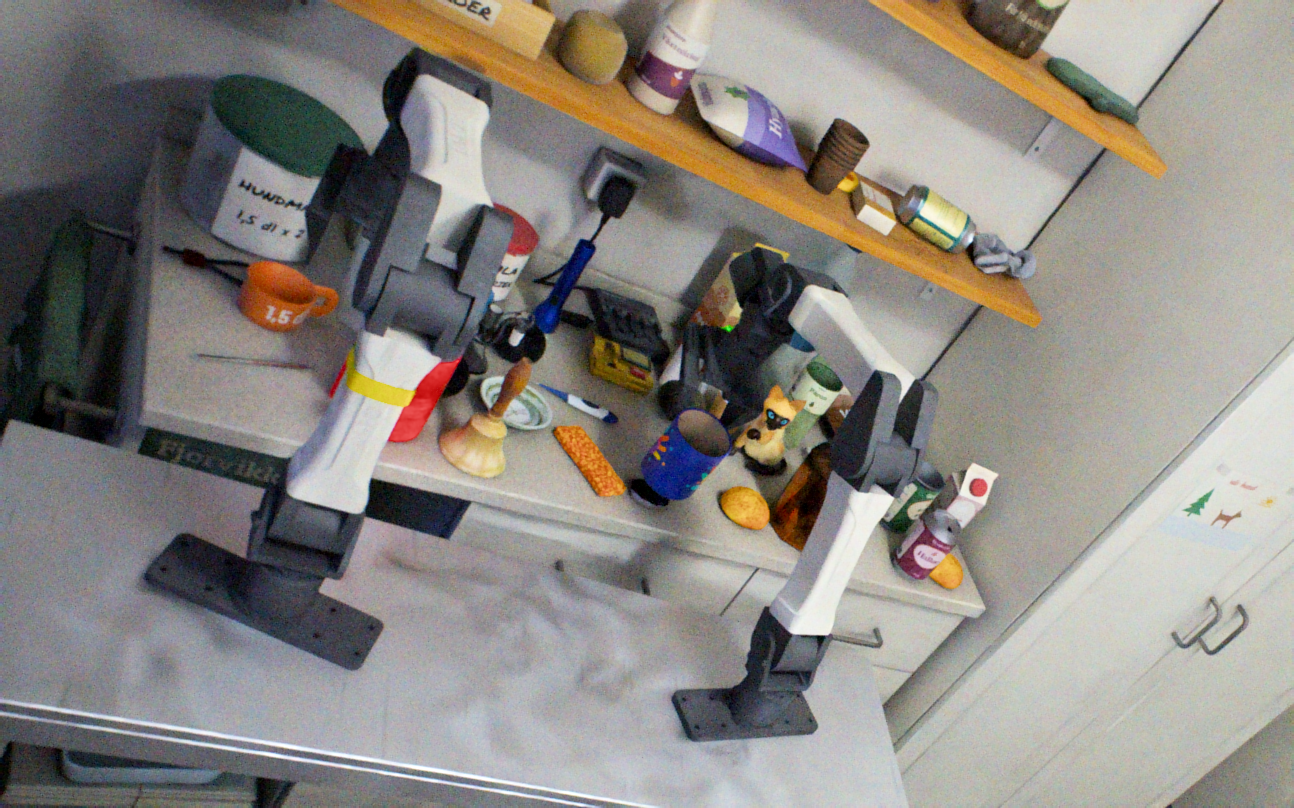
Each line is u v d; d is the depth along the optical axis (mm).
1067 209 2163
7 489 1201
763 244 2062
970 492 2087
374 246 1084
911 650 2140
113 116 1646
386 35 1663
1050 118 2056
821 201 1836
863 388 1394
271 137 1532
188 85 1642
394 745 1246
